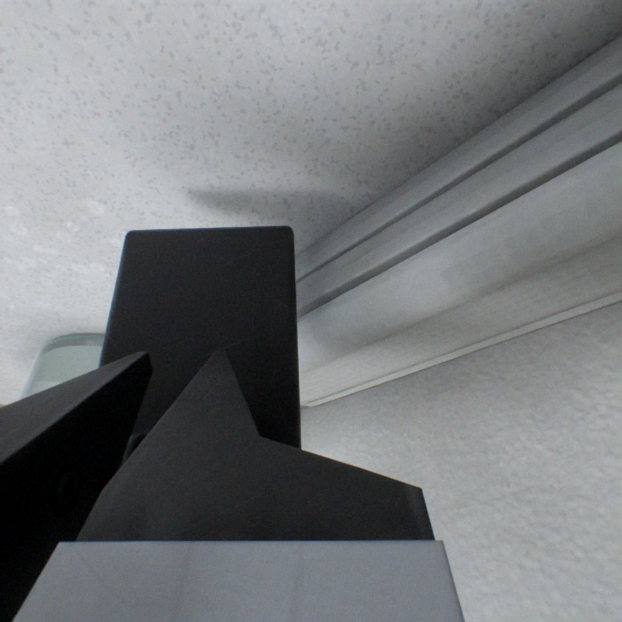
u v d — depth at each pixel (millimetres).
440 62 121
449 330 176
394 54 120
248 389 117
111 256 199
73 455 71
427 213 141
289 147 146
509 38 116
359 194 163
